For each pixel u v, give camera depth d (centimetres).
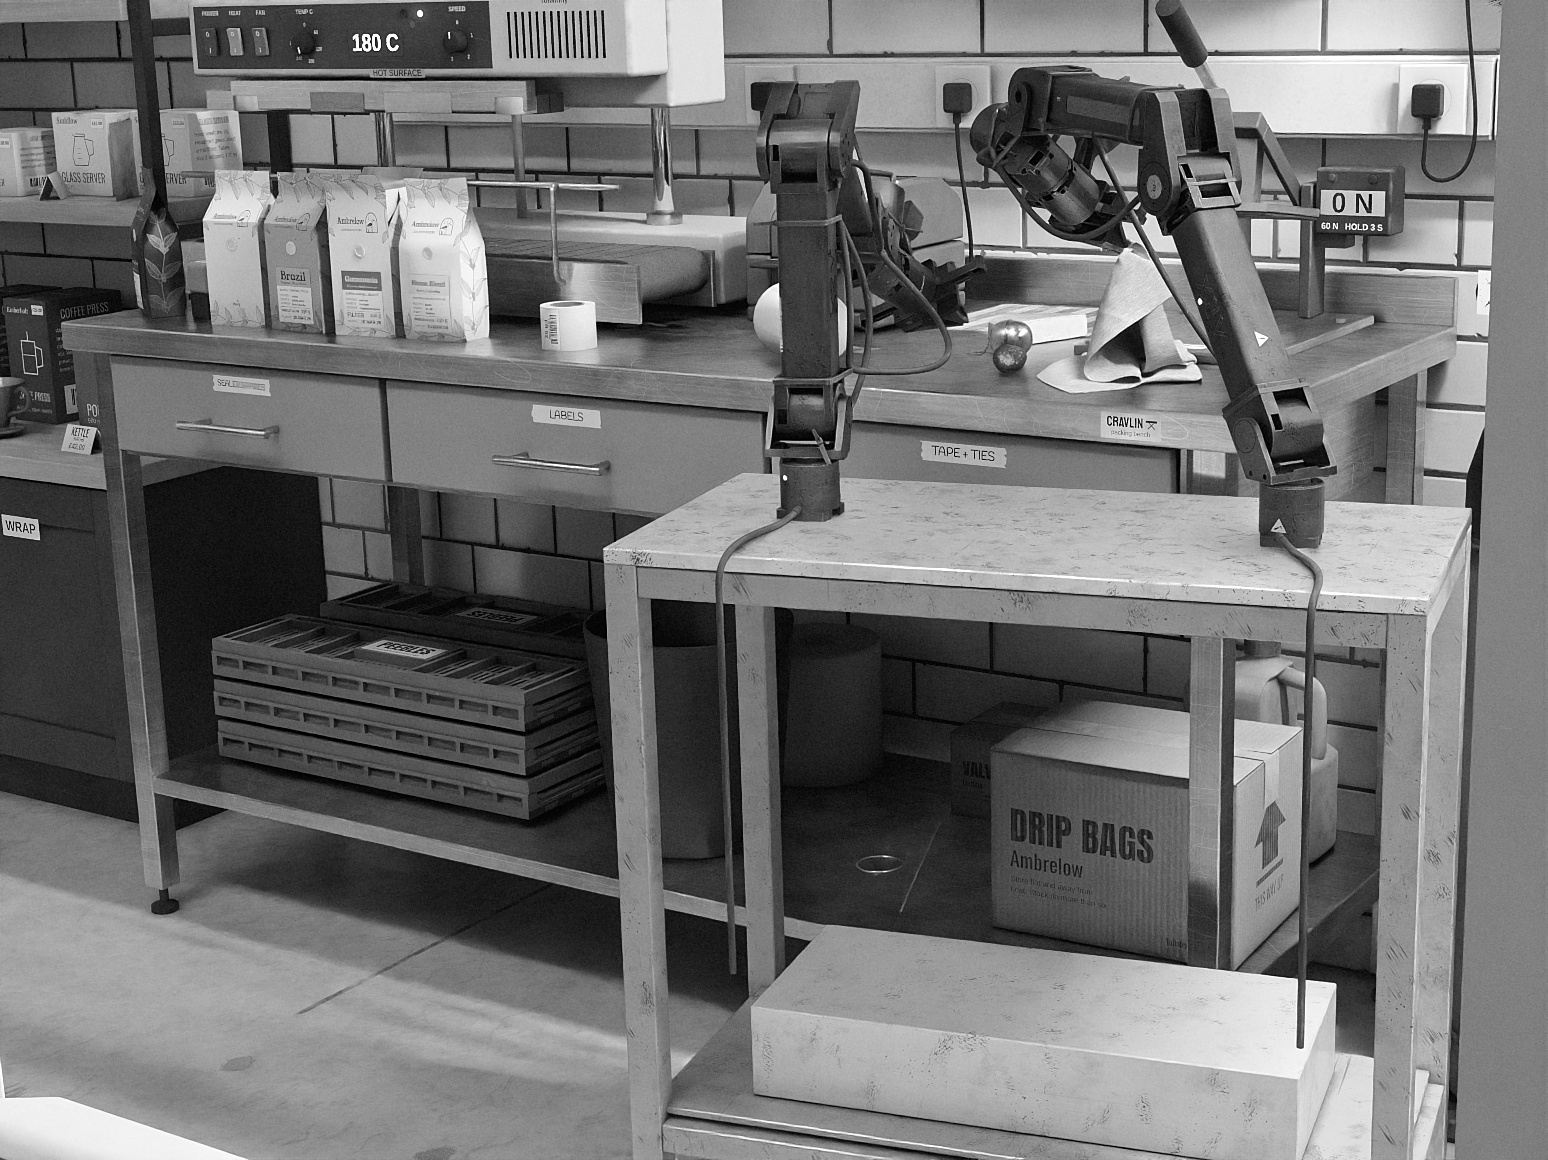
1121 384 272.9
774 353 303.1
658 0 319.9
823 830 335.3
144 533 359.9
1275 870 294.0
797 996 257.5
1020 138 262.3
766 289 324.1
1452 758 250.0
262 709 366.7
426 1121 302.9
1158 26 323.6
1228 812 270.5
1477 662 61.8
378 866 389.5
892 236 268.9
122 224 393.4
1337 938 338.5
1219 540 236.5
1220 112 239.5
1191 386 271.7
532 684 341.2
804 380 248.0
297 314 333.1
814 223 244.2
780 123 244.0
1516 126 58.3
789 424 249.8
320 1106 307.8
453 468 317.1
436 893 377.4
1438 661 248.2
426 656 356.1
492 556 409.0
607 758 328.0
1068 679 353.1
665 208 348.1
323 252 329.4
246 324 339.7
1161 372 274.4
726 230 338.7
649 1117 255.2
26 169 414.4
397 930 363.3
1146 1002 253.4
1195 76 317.0
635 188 376.2
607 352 307.9
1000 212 342.5
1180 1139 241.6
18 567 409.9
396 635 369.6
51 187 410.9
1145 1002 253.4
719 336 318.1
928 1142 246.7
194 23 357.5
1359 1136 245.2
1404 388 307.5
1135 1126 243.0
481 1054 321.1
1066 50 331.6
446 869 387.3
